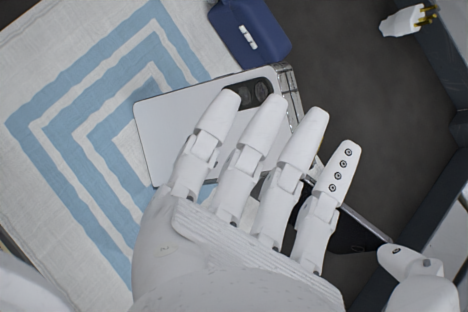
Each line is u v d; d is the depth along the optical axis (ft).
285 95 1.721
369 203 2.593
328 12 2.570
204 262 0.943
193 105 1.927
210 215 1.054
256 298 0.697
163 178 2.074
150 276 0.929
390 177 2.663
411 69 2.783
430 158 2.795
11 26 1.924
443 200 2.691
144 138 2.092
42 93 1.958
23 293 0.528
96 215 2.014
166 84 2.176
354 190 2.558
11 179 1.889
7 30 1.917
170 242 0.965
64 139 1.982
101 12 2.078
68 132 1.991
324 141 2.502
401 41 2.767
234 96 1.277
